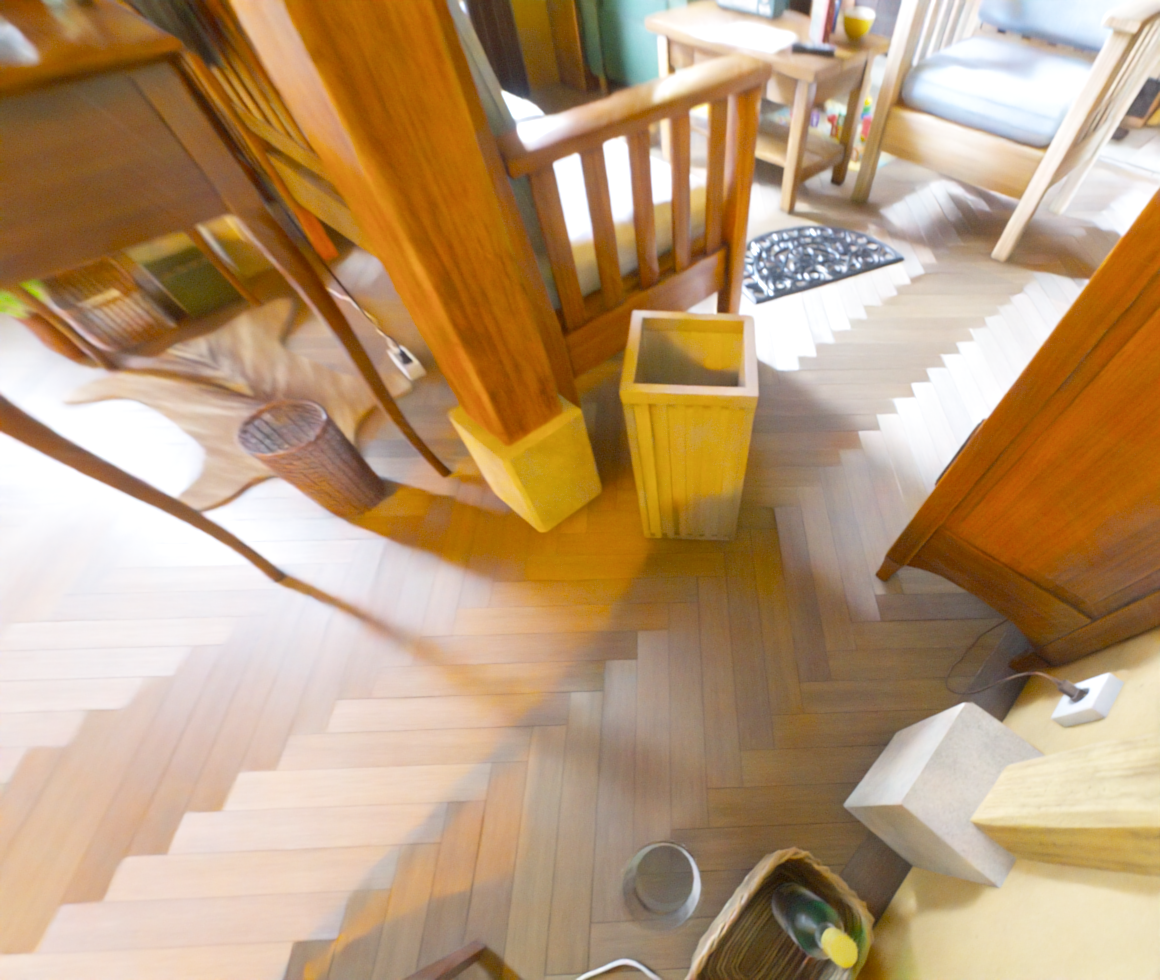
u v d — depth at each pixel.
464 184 0.610
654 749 0.922
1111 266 0.482
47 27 0.545
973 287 1.704
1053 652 0.887
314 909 0.790
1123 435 0.581
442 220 0.617
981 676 1.004
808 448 1.312
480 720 0.943
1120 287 0.488
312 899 0.797
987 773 0.661
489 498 1.210
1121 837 0.423
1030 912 0.525
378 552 1.127
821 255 1.774
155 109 0.583
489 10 2.103
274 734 0.924
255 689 0.965
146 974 0.746
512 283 0.737
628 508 1.202
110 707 0.943
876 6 2.753
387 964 0.757
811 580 1.110
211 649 1.005
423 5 0.488
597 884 0.814
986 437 0.694
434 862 0.825
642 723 0.946
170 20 1.060
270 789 0.877
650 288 1.150
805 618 1.062
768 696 0.977
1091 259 1.808
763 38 1.662
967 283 1.716
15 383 1.384
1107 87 1.454
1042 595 0.821
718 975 0.752
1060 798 0.496
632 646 1.023
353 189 0.594
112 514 1.167
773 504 1.216
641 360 0.864
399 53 0.496
